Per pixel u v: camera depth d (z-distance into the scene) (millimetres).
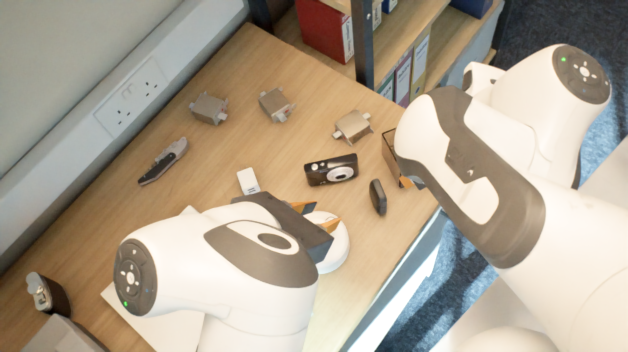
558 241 355
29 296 998
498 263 384
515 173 399
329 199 1024
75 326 905
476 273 1824
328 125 1091
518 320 951
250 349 484
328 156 1062
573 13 2226
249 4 1190
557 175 531
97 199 1068
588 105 525
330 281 960
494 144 519
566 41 2173
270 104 1088
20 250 1048
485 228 394
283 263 485
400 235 983
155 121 1131
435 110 517
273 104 1088
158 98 1141
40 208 980
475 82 676
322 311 939
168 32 1018
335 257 939
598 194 1032
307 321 512
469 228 411
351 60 1249
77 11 873
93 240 1032
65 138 943
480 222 402
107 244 1026
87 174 1088
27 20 811
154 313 489
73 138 956
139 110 1050
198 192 1055
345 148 1066
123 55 1000
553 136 529
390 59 1240
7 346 963
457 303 1789
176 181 1069
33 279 917
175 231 513
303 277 491
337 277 962
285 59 1167
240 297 476
